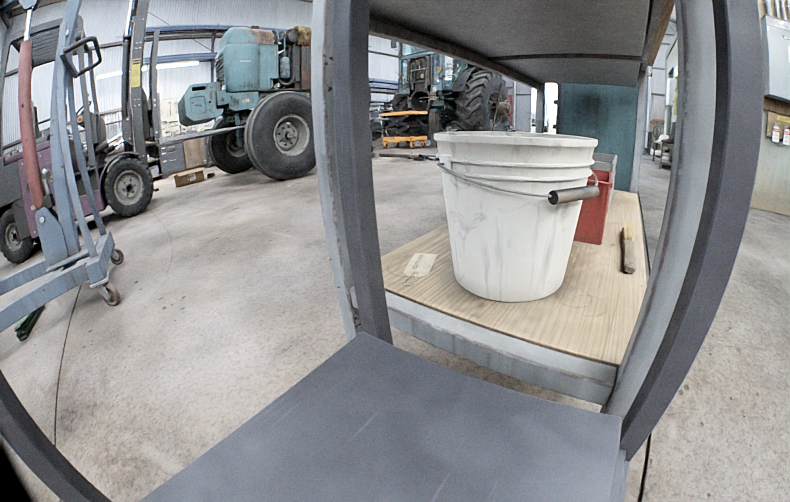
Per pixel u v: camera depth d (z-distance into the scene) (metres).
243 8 5.373
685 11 0.155
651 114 10.186
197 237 1.276
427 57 5.643
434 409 0.170
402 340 0.680
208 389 0.438
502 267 0.434
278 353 0.592
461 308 0.448
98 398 0.258
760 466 0.235
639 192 2.288
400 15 0.454
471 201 0.414
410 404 0.173
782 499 0.149
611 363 0.322
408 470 0.127
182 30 3.950
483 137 0.360
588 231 0.679
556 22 0.476
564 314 0.426
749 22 0.088
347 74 0.218
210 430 0.348
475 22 0.507
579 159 0.383
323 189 0.449
